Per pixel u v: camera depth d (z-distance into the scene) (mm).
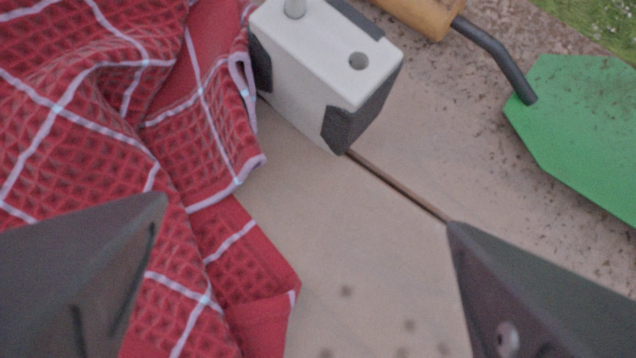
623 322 67
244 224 225
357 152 243
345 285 224
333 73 181
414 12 238
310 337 217
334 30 186
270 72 210
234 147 208
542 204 243
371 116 219
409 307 224
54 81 184
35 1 189
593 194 226
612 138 248
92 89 194
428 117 252
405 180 241
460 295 96
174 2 221
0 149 188
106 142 199
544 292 74
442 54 263
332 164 241
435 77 259
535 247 236
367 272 227
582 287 78
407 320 222
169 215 212
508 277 79
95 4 206
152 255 207
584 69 251
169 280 201
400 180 241
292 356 214
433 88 257
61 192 196
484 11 272
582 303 72
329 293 223
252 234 224
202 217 224
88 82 191
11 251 67
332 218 233
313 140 240
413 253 231
